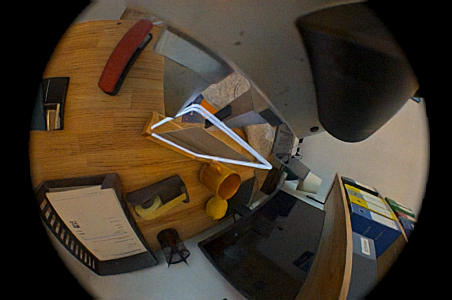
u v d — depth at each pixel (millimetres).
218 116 90
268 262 212
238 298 162
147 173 219
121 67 97
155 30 127
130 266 154
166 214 276
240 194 497
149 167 220
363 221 168
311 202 710
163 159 240
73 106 69
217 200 347
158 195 228
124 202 160
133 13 271
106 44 73
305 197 780
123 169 177
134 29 75
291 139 784
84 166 108
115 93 127
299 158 973
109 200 147
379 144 387
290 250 242
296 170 538
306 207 448
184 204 314
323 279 99
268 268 193
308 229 316
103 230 130
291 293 106
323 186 791
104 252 116
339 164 684
